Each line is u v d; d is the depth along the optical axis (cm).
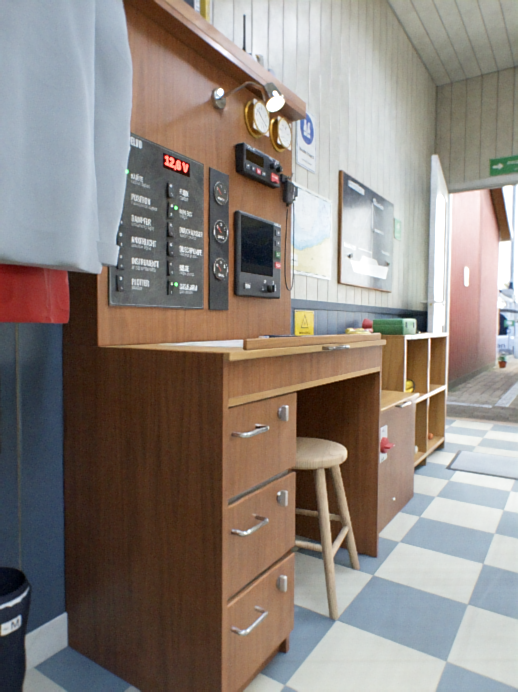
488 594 152.6
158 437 105.5
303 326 232.6
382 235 318.2
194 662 101.9
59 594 125.3
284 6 210.0
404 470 223.4
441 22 340.4
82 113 86.5
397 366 248.3
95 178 93.2
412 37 358.3
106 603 117.4
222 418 95.4
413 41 363.4
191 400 99.8
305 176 230.9
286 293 190.7
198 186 143.6
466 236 687.7
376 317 320.3
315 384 129.3
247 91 164.2
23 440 115.7
